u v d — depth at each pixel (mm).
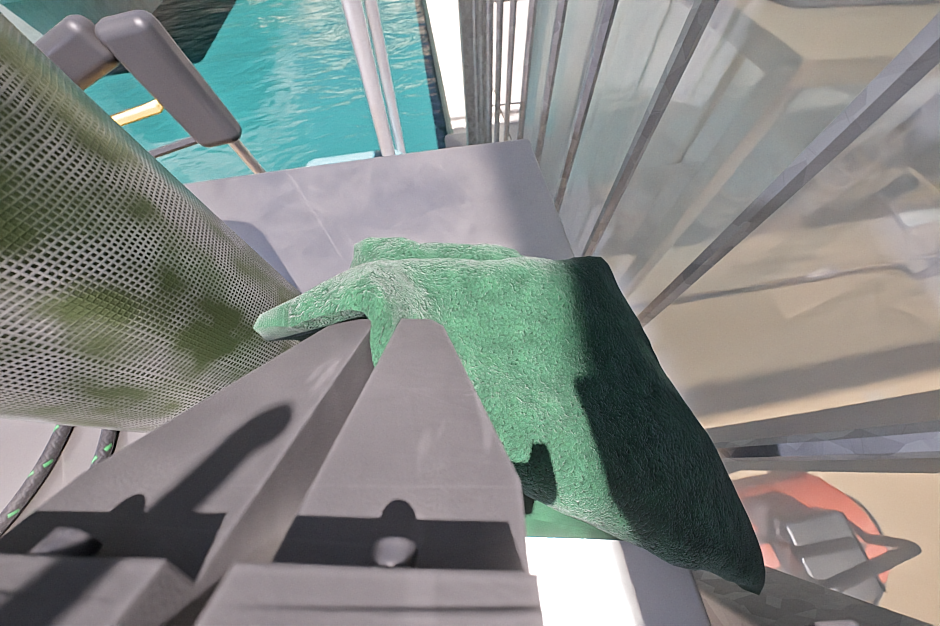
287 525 51
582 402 120
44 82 65
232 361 118
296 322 85
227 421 57
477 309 125
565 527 122
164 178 95
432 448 52
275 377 69
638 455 113
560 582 117
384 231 201
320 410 62
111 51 284
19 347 67
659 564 119
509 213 206
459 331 123
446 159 233
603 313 140
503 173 225
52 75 68
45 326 69
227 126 365
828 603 120
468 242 195
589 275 141
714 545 106
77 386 82
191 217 100
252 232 203
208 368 111
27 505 131
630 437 116
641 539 103
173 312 93
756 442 131
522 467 107
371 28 527
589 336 133
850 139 85
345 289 88
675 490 109
